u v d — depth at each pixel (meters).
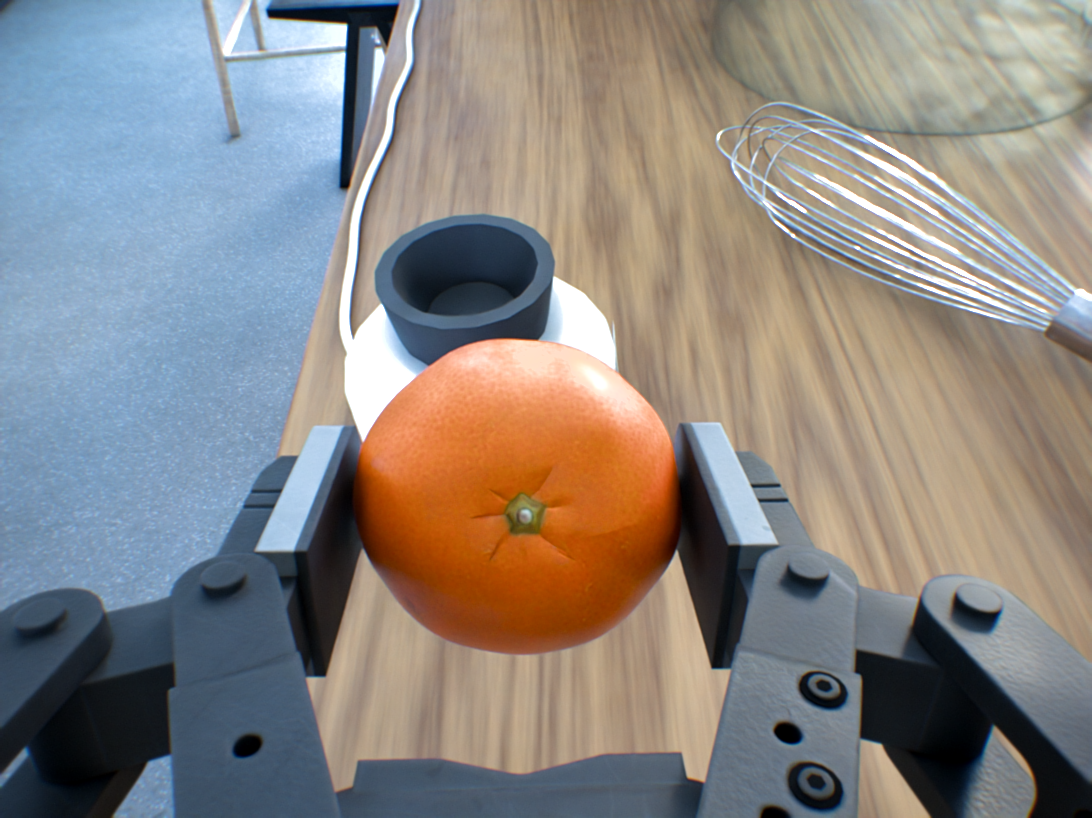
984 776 0.096
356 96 1.911
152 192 2.124
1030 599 0.260
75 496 1.457
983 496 0.287
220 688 0.075
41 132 2.377
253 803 0.064
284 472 0.127
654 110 0.481
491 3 0.600
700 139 0.457
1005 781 0.095
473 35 0.565
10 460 1.524
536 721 0.242
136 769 0.099
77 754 0.092
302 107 2.390
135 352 1.707
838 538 0.279
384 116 0.495
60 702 0.085
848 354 0.337
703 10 0.571
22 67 2.685
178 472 1.481
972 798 0.093
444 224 0.253
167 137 2.315
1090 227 0.385
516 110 0.491
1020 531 0.277
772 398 0.323
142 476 1.480
